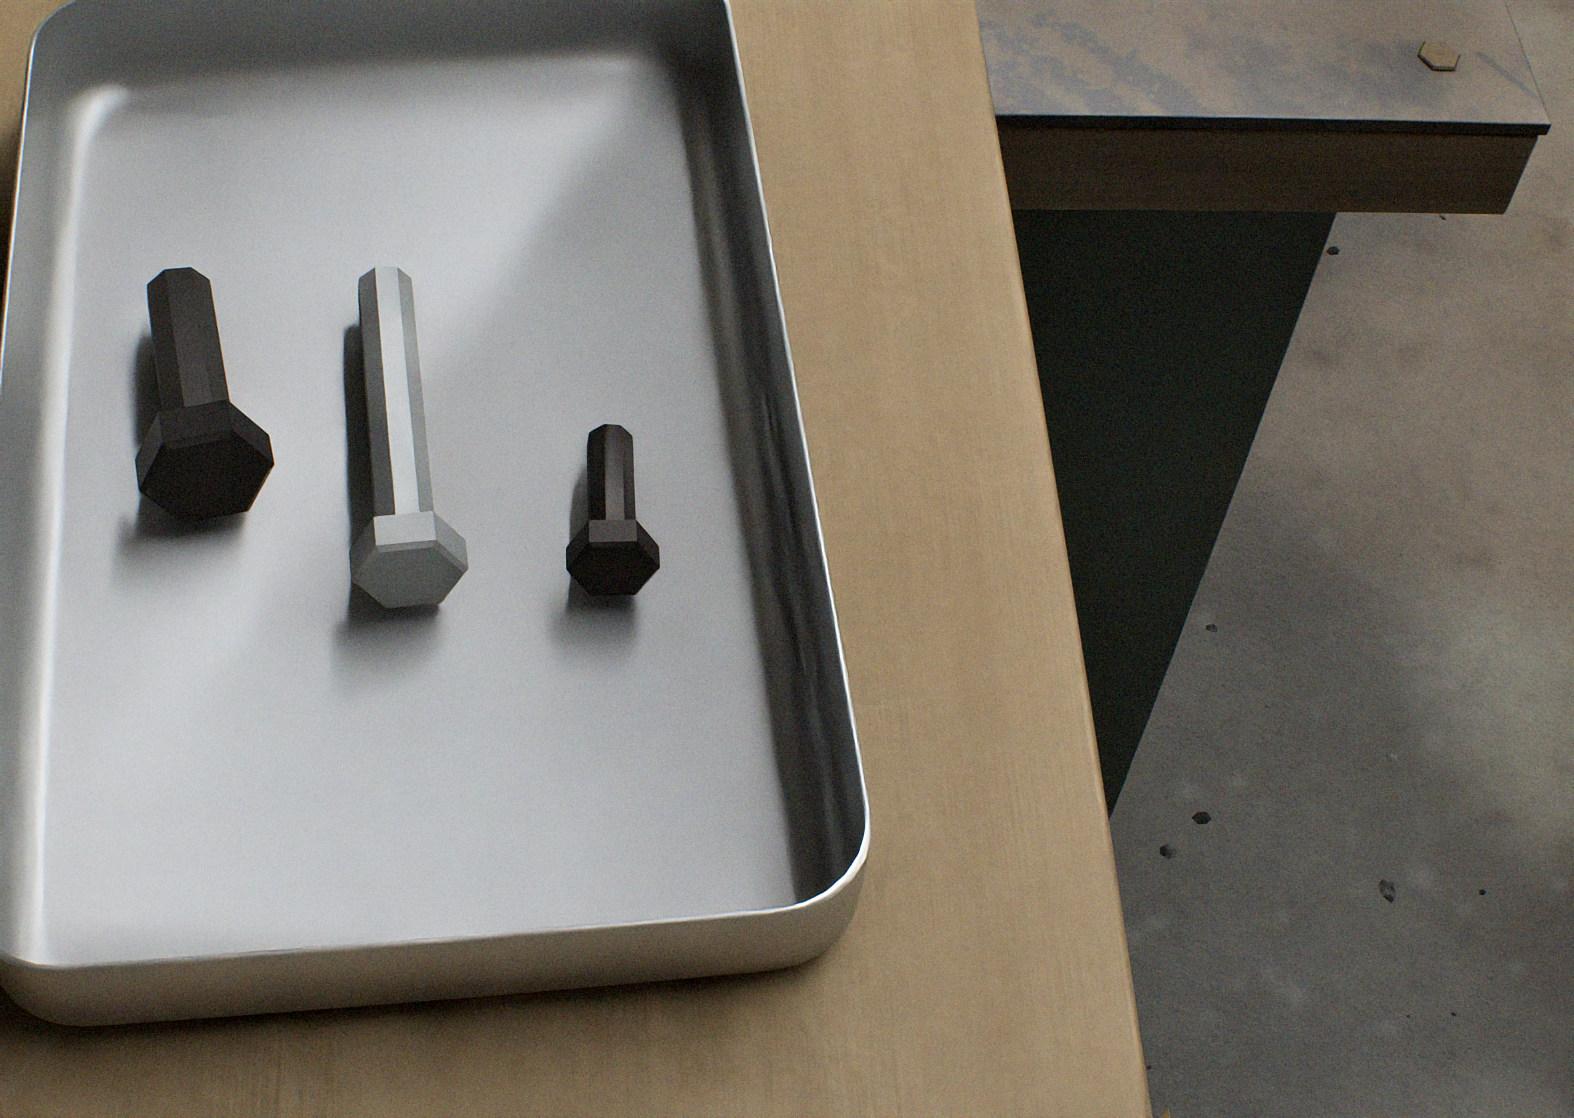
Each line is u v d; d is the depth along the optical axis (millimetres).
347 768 357
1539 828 1603
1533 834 1600
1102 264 796
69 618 369
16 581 366
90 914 340
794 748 363
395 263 416
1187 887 1564
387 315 393
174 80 438
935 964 345
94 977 312
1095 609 980
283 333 405
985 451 400
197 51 435
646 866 350
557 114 439
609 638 373
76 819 349
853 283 420
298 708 362
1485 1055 1502
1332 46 732
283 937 340
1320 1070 1491
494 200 426
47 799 350
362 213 422
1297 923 1552
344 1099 327
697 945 326
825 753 359
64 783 352
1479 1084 1489
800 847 353
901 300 419
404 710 363
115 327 404
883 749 365
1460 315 1876
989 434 402
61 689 362
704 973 334
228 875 345
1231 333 831
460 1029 335
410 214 423
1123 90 714
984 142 443
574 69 446
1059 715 371
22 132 398
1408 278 1896
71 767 354
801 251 424
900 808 359
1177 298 813
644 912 346
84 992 315
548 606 376
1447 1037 1508
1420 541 1741
